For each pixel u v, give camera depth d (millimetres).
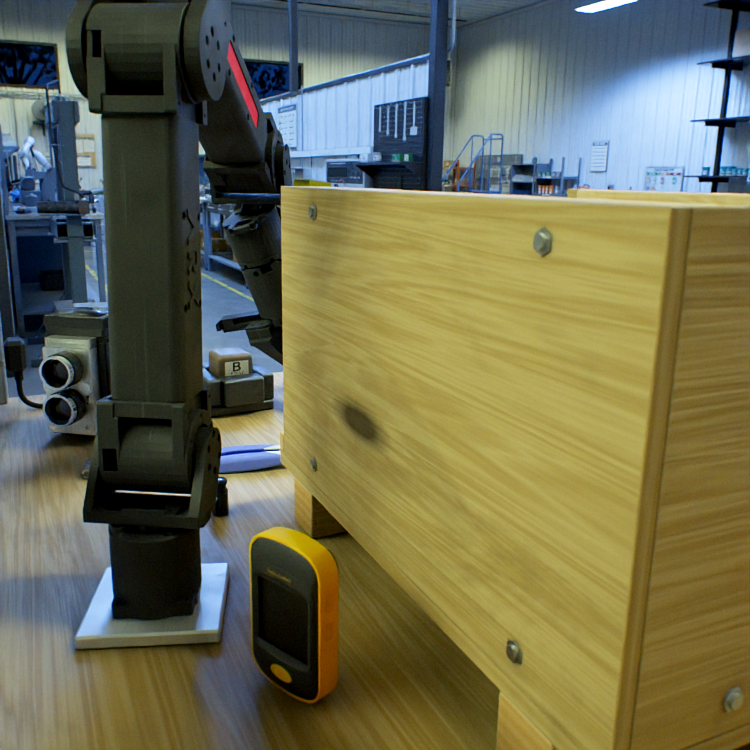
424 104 5791
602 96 13413
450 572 438
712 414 302
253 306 7217
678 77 11891
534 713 374
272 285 778
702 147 11577
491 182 16595
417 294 444
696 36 11522
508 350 366
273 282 777
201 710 444
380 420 506
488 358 383
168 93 466
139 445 511
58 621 530
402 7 15340
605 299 303
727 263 287
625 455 301
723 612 334
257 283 779
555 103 14554
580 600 334
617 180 13264
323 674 437
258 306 801
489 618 404
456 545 429
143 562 505
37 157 8895
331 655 439
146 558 504
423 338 442
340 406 568
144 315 498
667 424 293
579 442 325
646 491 296
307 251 602
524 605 373
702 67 11473
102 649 500
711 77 11321
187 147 495
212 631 505
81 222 4763
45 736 422
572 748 348
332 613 433
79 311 883
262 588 459
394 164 5912
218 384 970
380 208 478
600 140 13544
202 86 476
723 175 10595
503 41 15854
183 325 502
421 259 436
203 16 467
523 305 352
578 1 13717
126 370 506
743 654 347
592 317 311
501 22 15858
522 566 372
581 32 13747
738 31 10277
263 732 428
